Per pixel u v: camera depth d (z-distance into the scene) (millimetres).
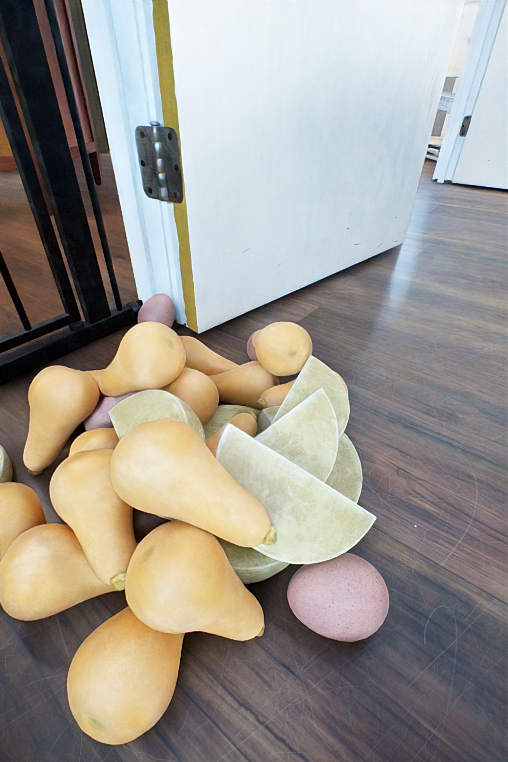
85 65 2558
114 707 200
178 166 475
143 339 340
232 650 272
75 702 207
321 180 676
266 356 417
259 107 512
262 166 562
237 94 479
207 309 612
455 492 387
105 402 411
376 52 632
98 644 218
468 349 617
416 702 249
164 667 221
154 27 405
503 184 1807
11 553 262
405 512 367
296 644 276
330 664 266
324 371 408
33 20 398
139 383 355
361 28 583
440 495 384
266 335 416
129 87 461
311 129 602
